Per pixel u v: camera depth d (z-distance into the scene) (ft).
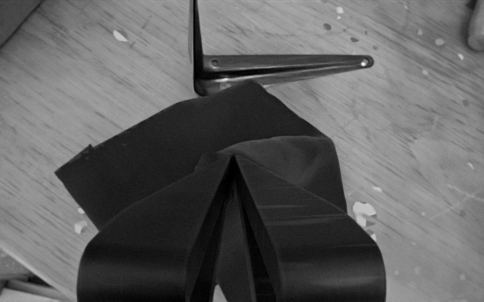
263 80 0.851
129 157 0.767
